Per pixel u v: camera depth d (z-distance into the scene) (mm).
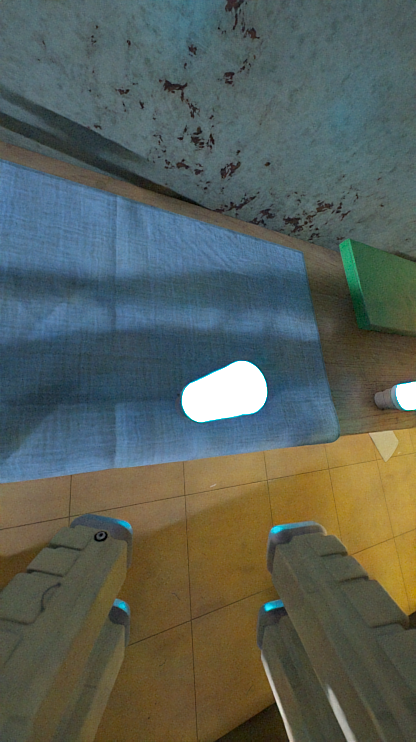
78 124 228
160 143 248
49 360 205
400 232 392
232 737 906
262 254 343
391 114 239
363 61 202
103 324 230
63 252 232
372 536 1433
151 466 1038
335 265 410
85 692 69
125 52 188
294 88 215
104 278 241
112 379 222
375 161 281
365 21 182
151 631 902
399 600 1400
